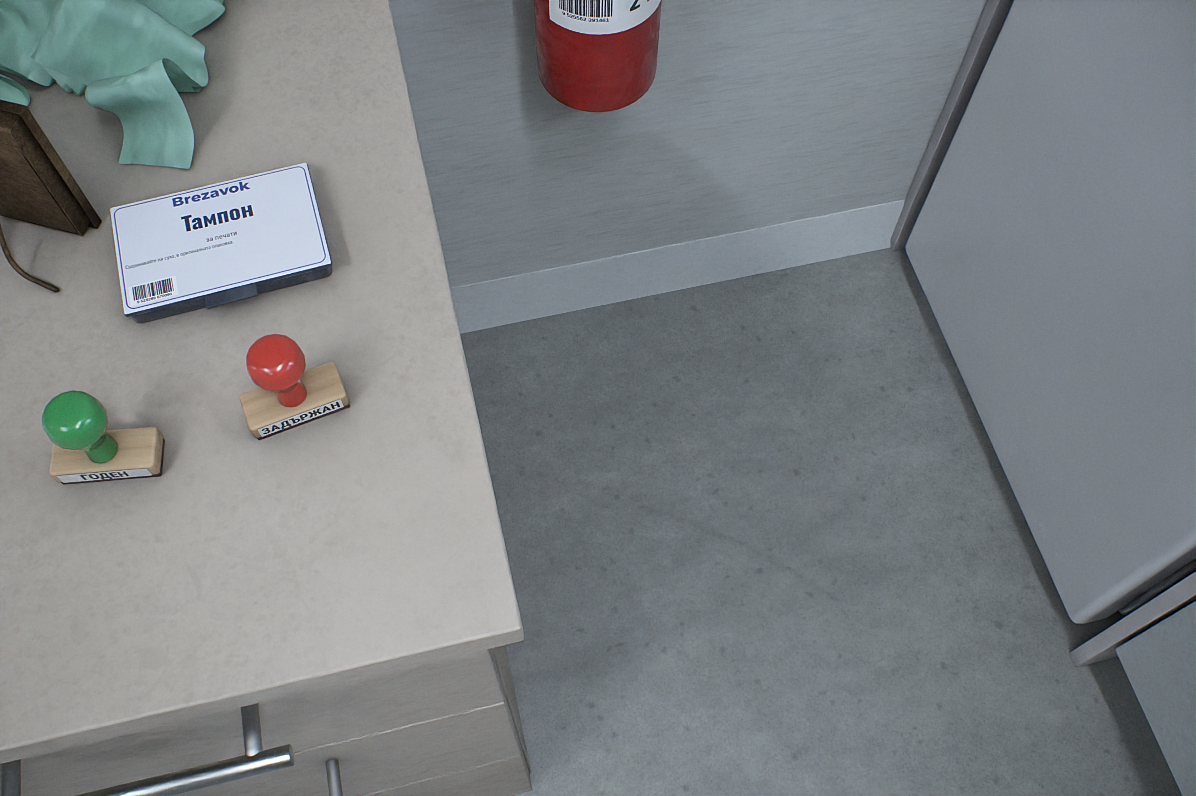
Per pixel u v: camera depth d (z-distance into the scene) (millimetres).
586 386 1450
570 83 961
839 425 1428
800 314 1506
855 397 1447
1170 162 933
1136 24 939
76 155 684
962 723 1254
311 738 734
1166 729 1126
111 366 615
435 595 557
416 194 673
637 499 1377
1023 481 1304
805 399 1445
